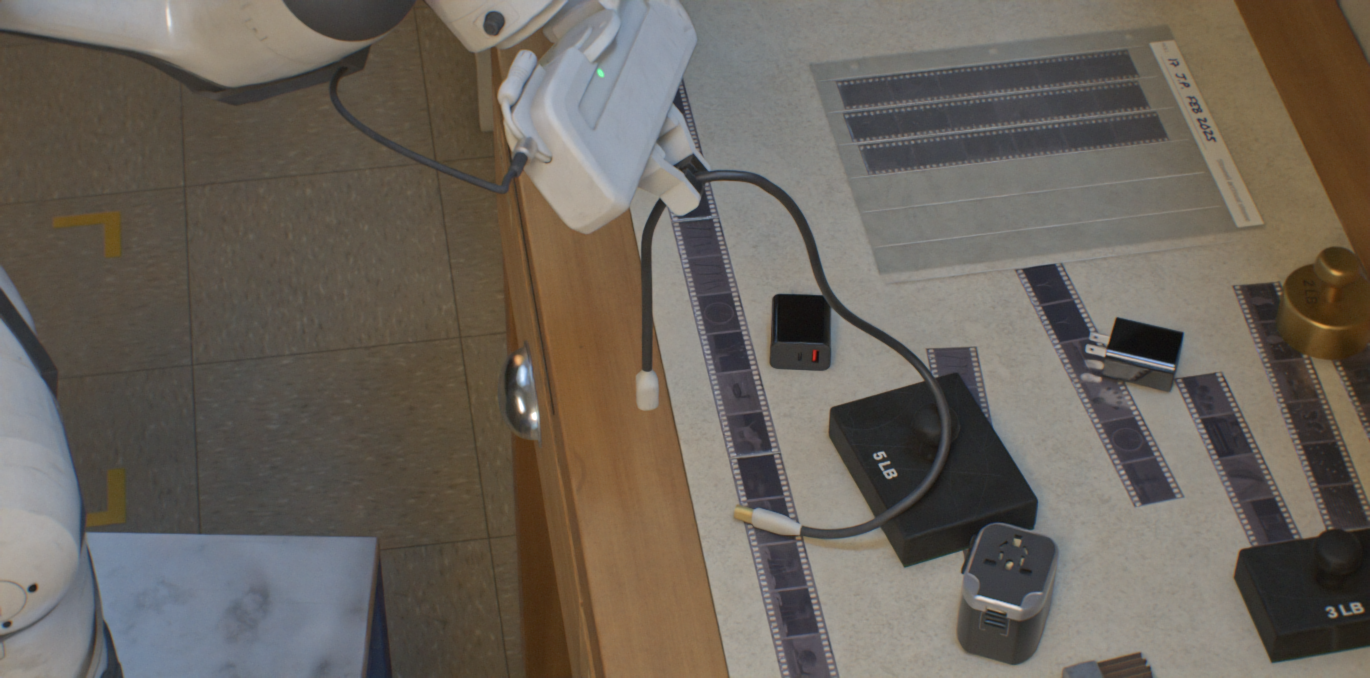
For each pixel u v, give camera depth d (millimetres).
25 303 3203
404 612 2881
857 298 1912
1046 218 1972
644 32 1577
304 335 3170
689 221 1967
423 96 3474
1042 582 1661
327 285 3229
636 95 1537
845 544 1753
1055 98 2067
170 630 1824
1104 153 2023
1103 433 1823
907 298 1913
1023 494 1746
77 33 1451
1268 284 1926
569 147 1463
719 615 1711
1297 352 1879
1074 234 1961
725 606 1716
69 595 1535
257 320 3187
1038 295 1916
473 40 1507
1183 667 1684
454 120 3441
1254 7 2148
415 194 3343
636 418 1829
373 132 1436
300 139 3414
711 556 1745
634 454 1806
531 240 1951
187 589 1849
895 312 1903
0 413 1431
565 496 1961
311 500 2991
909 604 1718
